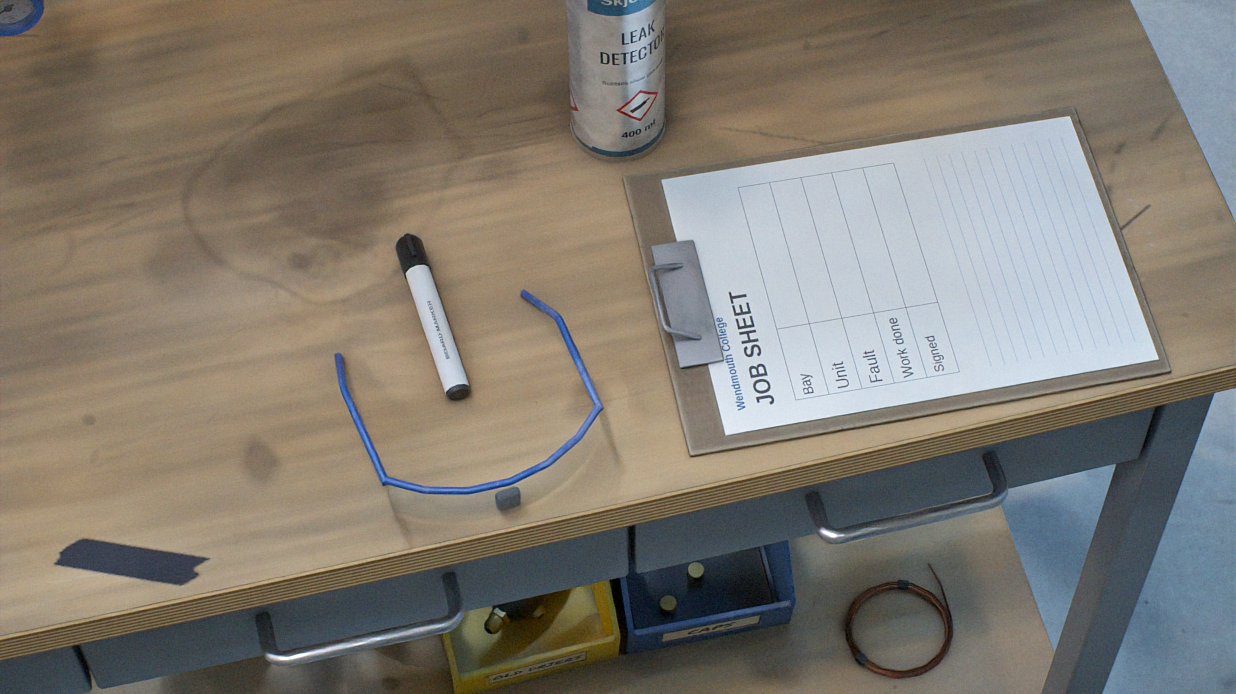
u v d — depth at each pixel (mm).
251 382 1643
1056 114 1746
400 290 1680
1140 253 1684
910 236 1690
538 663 2228
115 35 1810
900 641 2283
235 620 1670
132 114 1769
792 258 1682
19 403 1638
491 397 1633
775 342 1646
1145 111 1750
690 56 1785
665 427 1617
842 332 1649
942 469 1730
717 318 1657
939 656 2265
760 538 1751
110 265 1697
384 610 1708
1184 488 2608
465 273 1687
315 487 1599
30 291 1687
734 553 2318
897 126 1747
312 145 1749
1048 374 1627
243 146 1750
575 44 1647
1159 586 2545
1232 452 2630
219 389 1641
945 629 2284
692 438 1609
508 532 1581
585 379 1591
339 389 1639
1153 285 1669
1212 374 1633
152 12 1821
